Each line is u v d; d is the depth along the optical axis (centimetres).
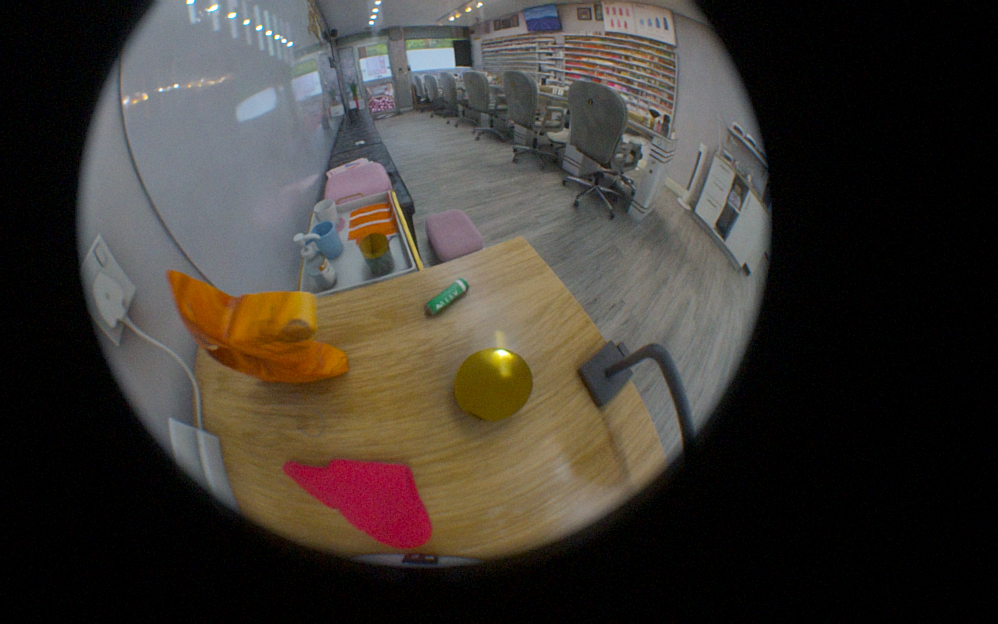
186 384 8.4
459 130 322.6
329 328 19.2
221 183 31.8
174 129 15.8
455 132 315.0
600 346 13.2
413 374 15.2
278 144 66.4
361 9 229.2
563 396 10.9
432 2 241.6
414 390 14.0
